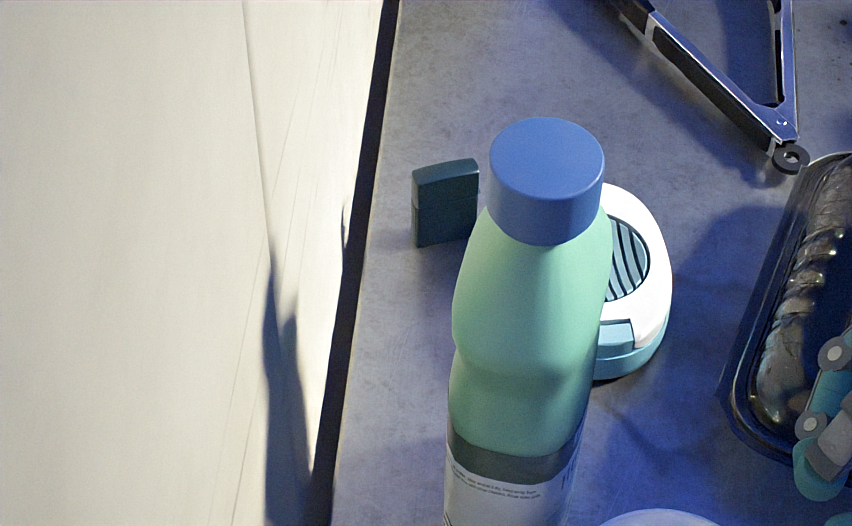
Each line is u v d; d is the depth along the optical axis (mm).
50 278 288
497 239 583
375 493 755
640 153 907
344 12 778
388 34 1080
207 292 451
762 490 757
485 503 661
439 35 974
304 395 718
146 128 359
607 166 900
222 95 453
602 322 782
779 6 975
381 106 1062
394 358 809
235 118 478
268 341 586
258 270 548
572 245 580
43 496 294
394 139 914
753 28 979
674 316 827
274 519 640
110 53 321
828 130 920
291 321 651
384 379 800
